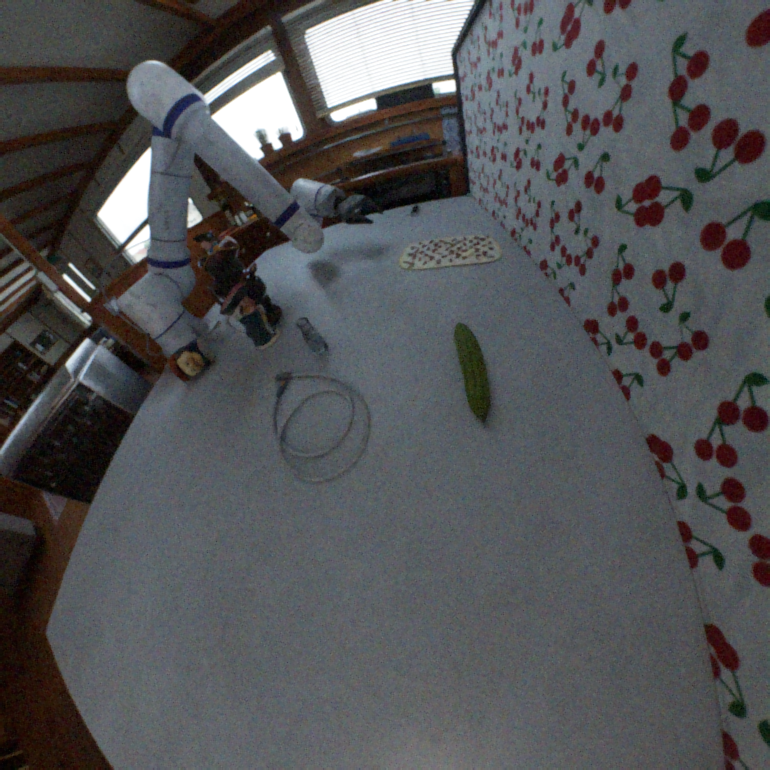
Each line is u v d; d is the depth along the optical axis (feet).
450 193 3.549
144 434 1.521
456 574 0.628
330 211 2.134
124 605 0.629
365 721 0.359
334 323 1.669
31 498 5.235
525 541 0.634
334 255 2.632
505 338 1.196
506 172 1.634
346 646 0.531
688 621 0.282
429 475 0.870
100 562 0.803
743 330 0.285
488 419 0.950
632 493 0.595
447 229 2.353
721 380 0.361
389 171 3.249
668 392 0.567
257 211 3.836
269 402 1.336
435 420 1.011
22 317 5.677
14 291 3.914
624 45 0.262
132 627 0.555
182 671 0.450
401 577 0.659
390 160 4.158
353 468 0.961
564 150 0.823
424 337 1.347
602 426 0.779
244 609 0.639
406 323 1.465
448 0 1.620
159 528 0.927
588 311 1.038
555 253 1.258
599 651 0.348
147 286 1.569
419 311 1.510
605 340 0.928
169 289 1.852
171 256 1.815
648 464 0.626
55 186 2.457
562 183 0.953
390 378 1.220
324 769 0.249
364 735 0.328
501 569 0.601
